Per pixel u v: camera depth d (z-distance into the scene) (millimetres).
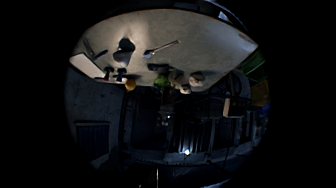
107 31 155
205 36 167
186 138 3549
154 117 4032
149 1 356
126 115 3808
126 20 134
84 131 841
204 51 220
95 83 1136
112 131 1718
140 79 489
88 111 994
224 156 3326
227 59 225
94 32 142
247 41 125
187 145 3405
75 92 708
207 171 1965
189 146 3448
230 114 543
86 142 828
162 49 239
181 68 333
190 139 3539
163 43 214
